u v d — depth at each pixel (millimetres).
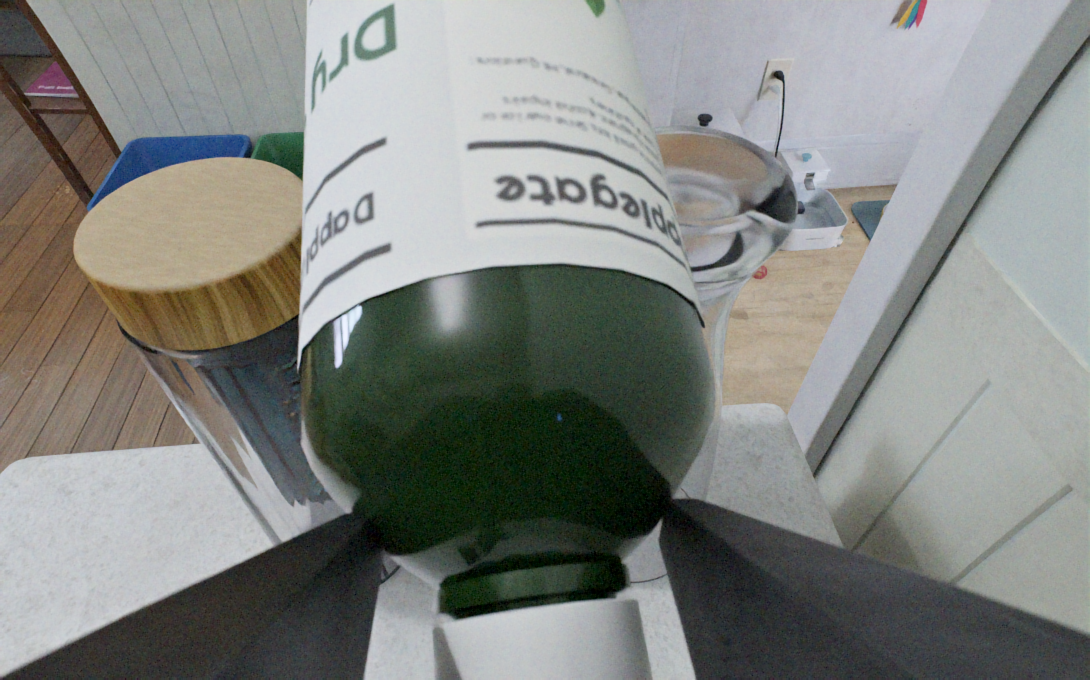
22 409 1498
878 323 418
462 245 91
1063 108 302
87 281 1784
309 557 78
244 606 62
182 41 1600
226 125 1763
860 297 432
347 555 85
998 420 345
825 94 1842
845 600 58
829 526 385
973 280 354
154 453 421
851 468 494
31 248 1877
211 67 1648
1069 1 280
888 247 398
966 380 366
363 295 94
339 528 93
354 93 111
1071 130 299
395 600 356
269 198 217
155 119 1737
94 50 1605
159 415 1482
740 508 391
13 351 1615
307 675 67
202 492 401
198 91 1690
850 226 1923
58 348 1621
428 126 101
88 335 1650
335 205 105
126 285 189
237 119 1752
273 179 224
